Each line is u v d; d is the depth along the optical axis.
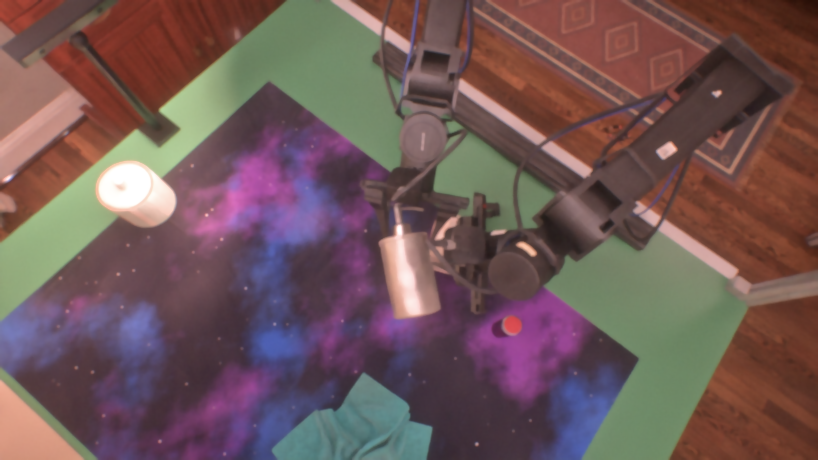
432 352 0.822
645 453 0.796
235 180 0.897
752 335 1.790
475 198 0.626
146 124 0.909
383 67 0.640
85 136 1.855
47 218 0.850
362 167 0.925
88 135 1.857
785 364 1.764
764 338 1.790
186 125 0.927
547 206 0.505
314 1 1.044
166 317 0.810
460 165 0.942
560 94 2.074
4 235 1.713
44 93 1.700
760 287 0.853
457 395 0.803
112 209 0.771
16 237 0.836
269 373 0.793
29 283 0.813
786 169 2.031
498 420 0.795
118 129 1.578
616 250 0.908
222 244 0.857
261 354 0.802
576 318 0.859
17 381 0.764
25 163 1.785
